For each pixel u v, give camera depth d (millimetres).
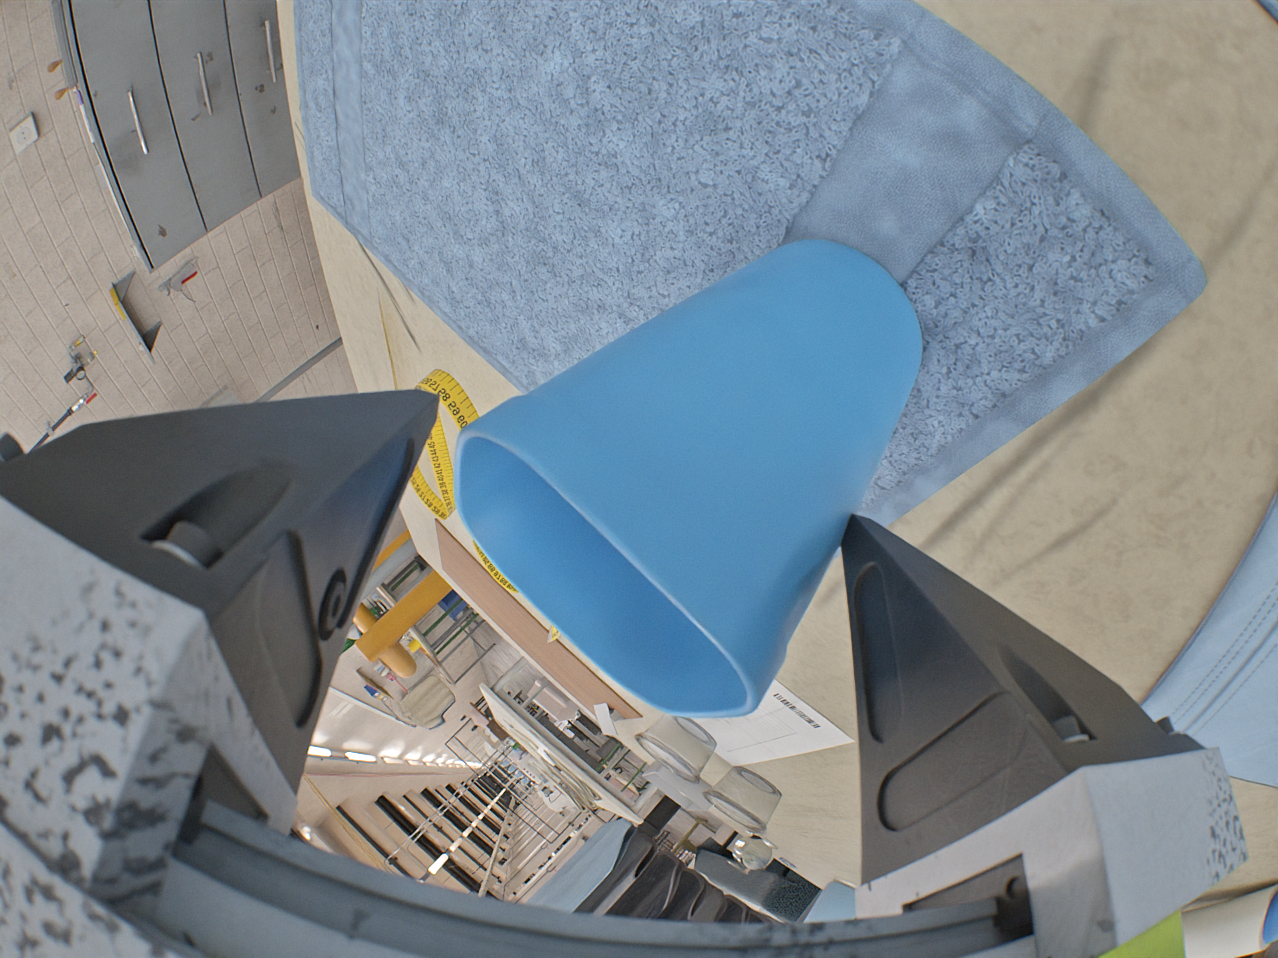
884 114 107
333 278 410
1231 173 60
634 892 961
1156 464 111
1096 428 120
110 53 584
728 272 168
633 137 155
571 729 7723
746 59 118
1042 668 63
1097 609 149
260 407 64
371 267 347
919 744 66
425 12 164
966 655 63
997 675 58
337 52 211
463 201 229
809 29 103
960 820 53
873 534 95
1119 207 83
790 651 304
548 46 148
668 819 4798
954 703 62
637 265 191
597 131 162
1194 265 76
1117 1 57
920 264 126
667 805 4840
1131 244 85
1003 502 156
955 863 50
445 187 230
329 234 362
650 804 7585
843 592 239
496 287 256
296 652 51
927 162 108
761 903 2436
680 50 126
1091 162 82
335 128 257
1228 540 101
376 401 79
